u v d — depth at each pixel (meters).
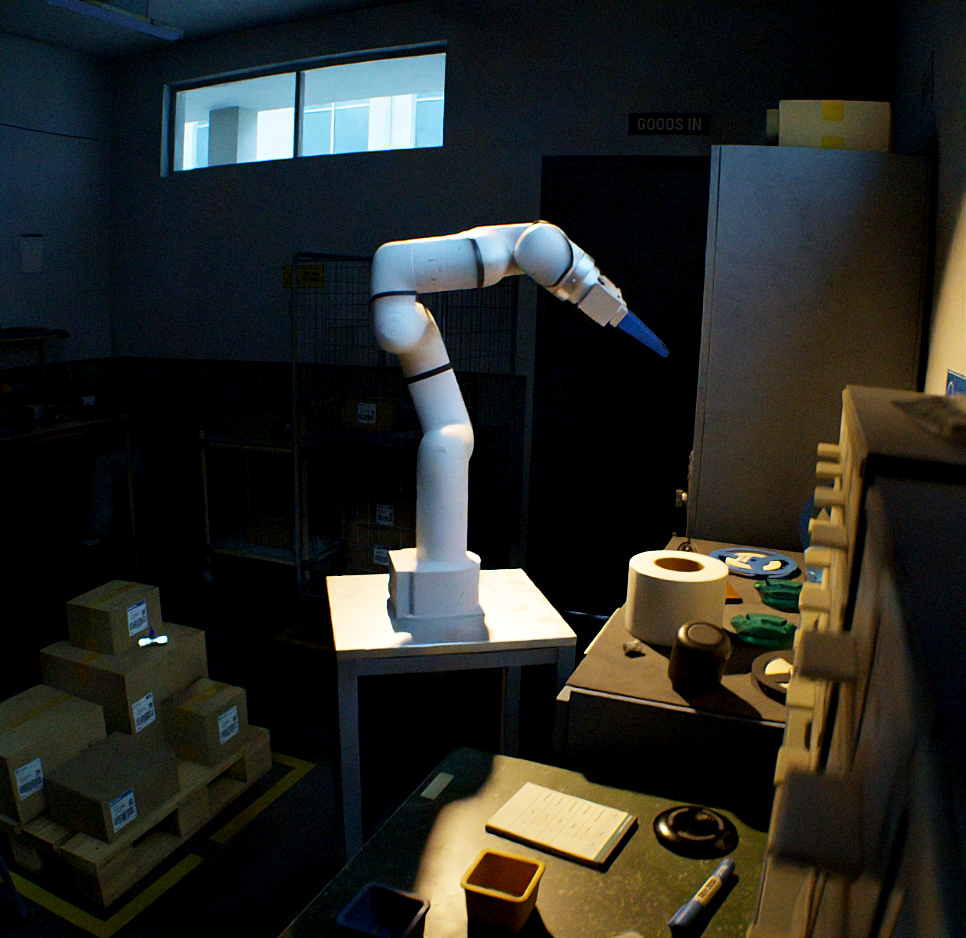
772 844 0.288
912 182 1.572
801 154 1.642
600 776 1.129
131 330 4.746
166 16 3.721
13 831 1.964
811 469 1.784
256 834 2.274
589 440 3.886
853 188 1.620
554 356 3.858
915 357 1.651
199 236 4.426
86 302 4.594
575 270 1.197
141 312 4.689
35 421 3.789
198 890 2.011
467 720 3.012
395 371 4.166
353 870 0.866
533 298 3.829
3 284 4.011
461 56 3.682
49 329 4.366
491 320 3.927
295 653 3.512
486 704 3.140
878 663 0.205
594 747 1.123
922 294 1.617
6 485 4.229
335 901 0.814
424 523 1.303
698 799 1.022
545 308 3.808
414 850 0.908
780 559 1.677
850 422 0.528
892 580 0.203
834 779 0.202
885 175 1.589
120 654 2.347
